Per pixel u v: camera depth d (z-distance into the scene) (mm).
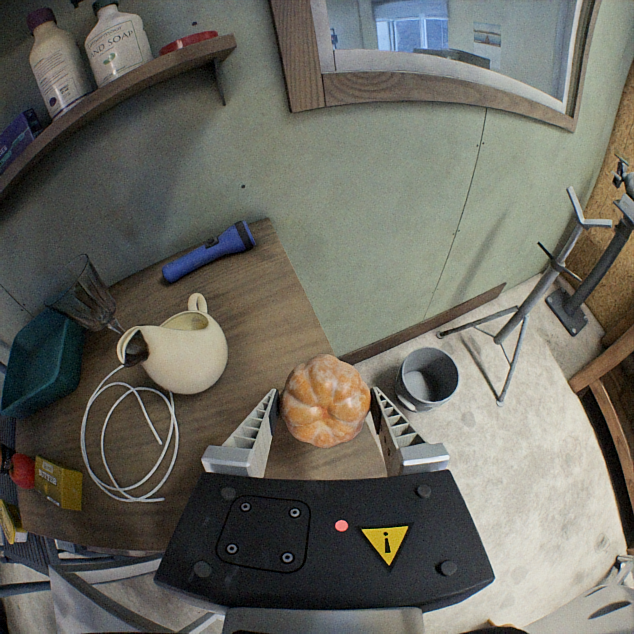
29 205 239
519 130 444
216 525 73
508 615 335
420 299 985
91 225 341
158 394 295
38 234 286
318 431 157
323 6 198
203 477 96
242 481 95
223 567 57
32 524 158
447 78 311
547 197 728
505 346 1154
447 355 954
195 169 357
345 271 697
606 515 407
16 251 273
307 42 234
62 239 325
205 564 56
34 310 383
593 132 432
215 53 148
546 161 559
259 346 317
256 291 371
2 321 337
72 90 115
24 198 223
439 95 344
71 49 72
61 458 244
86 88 131
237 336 330
